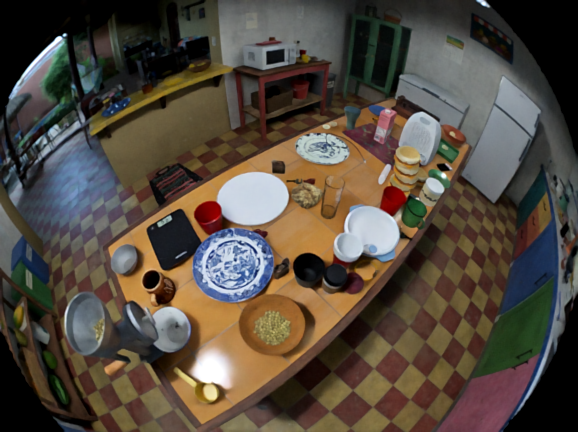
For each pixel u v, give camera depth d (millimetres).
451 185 986
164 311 593
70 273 1557
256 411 1087
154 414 981
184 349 567
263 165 1023
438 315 1418
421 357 1242
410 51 2336
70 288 1465
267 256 734
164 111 2013
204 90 2168
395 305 1500
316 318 637
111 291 1511
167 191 2137
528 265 1160
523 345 640
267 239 797
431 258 1718
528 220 1529
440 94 2033
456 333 1305
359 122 1289
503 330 1034
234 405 479
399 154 734
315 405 1113
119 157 1946
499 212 2052
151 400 1046
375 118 1280
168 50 4131
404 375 1181
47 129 2818
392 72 2514
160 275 609
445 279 1593
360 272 722
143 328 416
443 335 1315
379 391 1135
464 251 1744
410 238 788
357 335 1389
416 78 2311
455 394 995
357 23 2403
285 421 1047
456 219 1972
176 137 2328
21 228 1264
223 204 869
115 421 845
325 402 1122
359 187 948
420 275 1631
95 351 276
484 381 801
